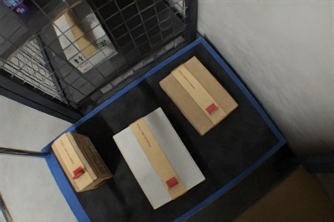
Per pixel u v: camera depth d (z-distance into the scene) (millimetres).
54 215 826
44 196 850
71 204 673
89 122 731
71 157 572
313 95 450
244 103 697
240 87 714
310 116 506
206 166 663
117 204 659
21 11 413
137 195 661
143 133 656
